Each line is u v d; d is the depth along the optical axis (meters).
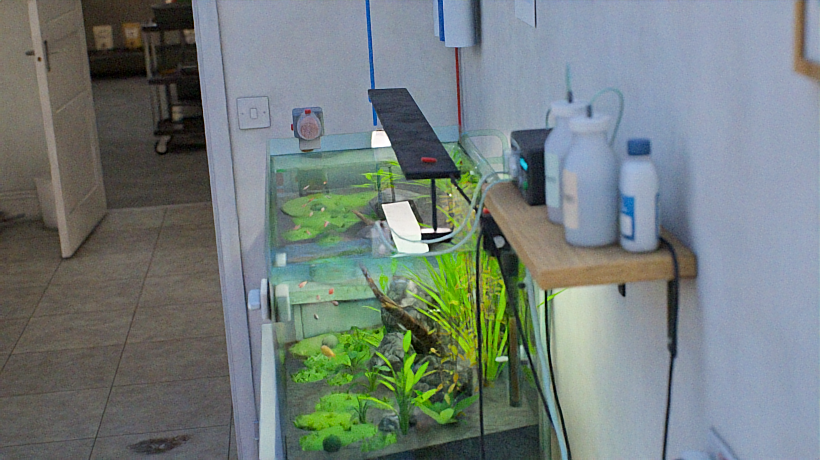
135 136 9.445
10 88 7.044
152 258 6.360
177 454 4.173
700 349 1.630
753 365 1.441
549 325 2.573
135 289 5.891
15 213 7.209
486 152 3.286
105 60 12.656
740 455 1.511
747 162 1.406
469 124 3.555
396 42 3.592
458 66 3.556
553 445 2.695
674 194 1.686
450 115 3.663
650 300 1.845
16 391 4.777
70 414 4.540
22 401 4.681
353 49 3.585
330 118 3.629
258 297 2.219
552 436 2.698
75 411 4.563
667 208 1.723
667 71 1.672
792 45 1.256
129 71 12.709
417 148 2.280
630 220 1.615
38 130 7.120
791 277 1.307
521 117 2.749
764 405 1.416
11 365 5.041
